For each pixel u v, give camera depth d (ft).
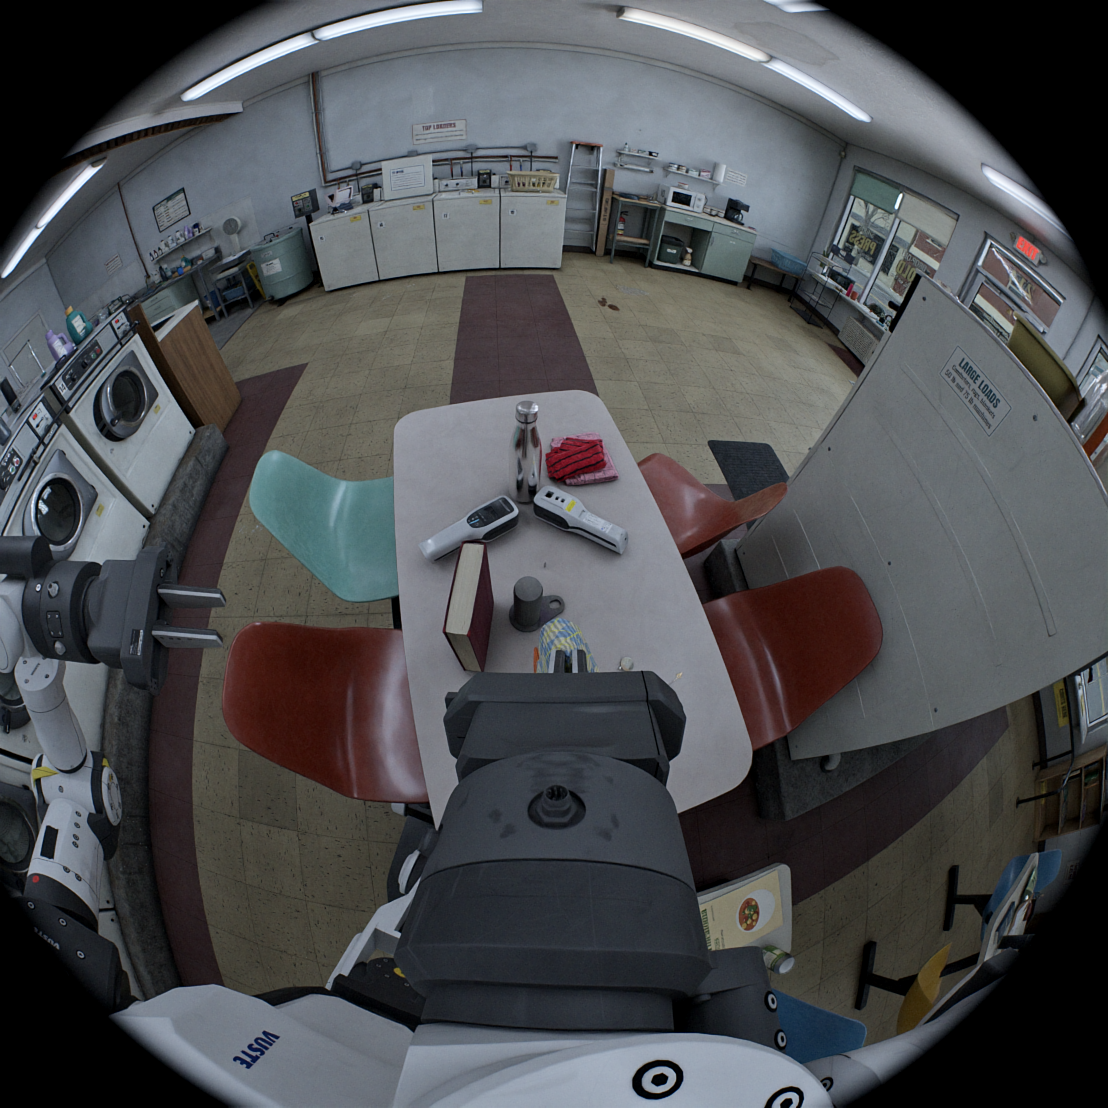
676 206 9.843
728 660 3.418
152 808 3.025
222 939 2.248
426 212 8.758
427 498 2.930
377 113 6.109
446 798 1.923
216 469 6.146
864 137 3.771
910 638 2.107
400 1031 0.480
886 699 2.309
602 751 0.432
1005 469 1.117
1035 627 0.902
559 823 0.279
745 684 3.301
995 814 2.775
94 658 0.542
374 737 2.938
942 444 1.660
